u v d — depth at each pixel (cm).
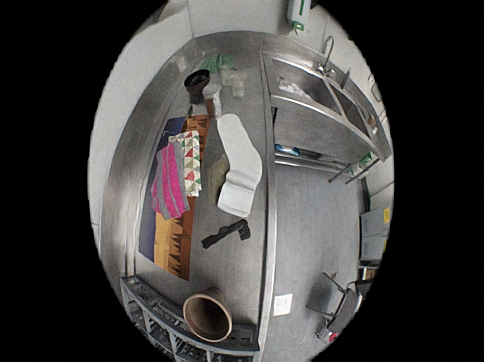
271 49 63.7
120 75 13.1
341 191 118.6
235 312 21.3
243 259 26.3
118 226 20.7
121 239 21.2
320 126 53.6
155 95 37.8
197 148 33.4
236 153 35.1
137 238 25.9
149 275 22.3
